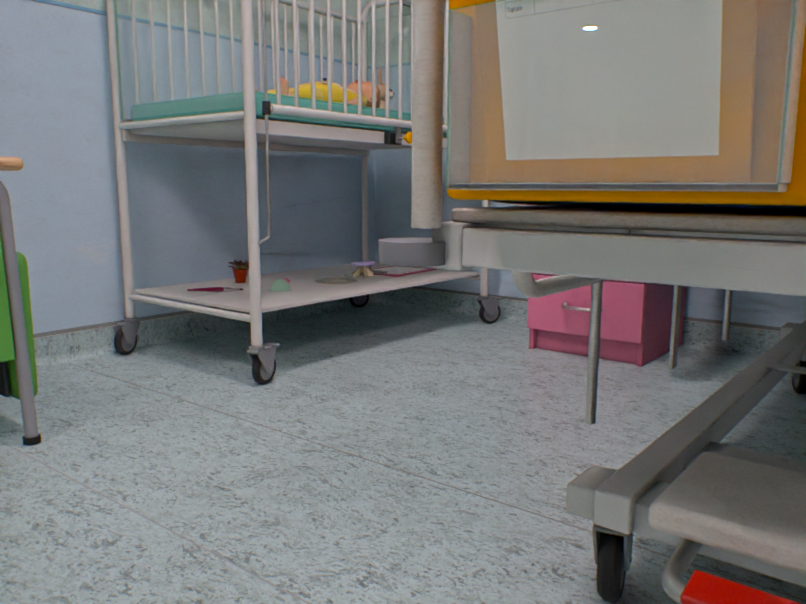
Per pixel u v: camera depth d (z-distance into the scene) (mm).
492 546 1151
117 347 2403
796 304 2392
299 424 1738
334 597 1006
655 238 605
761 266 555
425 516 1255
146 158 2512
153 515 1254
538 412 1840
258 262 2001
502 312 3120
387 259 742
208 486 1376
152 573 1066
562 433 1683
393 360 2385
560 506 1297
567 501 946
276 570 1076
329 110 2126
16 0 2124
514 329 2917
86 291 2390
